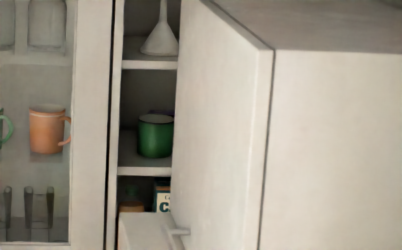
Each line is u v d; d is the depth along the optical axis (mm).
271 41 1078
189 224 1457
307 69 1039
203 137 1349
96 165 1946
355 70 1049
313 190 1079
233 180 1141
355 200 1091
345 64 1045
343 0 1520
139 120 2035
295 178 1072
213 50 1285
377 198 1095
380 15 1370
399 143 1081
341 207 1091
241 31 1146
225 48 1204
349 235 1102
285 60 1032
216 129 1254
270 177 1066
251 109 1053
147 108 2255
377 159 1082
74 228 1975
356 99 1058
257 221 1080
